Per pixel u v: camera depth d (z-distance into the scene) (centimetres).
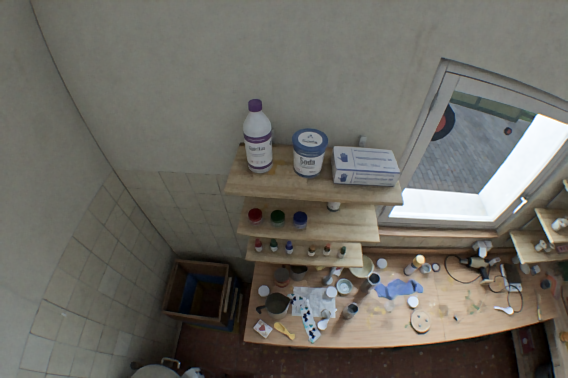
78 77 68.8
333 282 141.0
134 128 88.8
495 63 56.3
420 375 167.7
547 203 104.0
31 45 49.9
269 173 79.3
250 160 75.2
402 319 124.9
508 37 48.8
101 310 98.2
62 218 77.6
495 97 67.8
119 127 88.4
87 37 57.4
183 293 174.5
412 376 168.0
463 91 69.0
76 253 85.0
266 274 143.7
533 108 66.8
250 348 187.6
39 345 56.9
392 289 136.3
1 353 39.0
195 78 71.9
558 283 130.5
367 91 71.9
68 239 80.8
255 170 77.8
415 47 58.6
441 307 127.8
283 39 61.4
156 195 124.5
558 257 108.8
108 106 80.0
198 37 61.2
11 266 51.5
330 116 80.7
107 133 91.0
